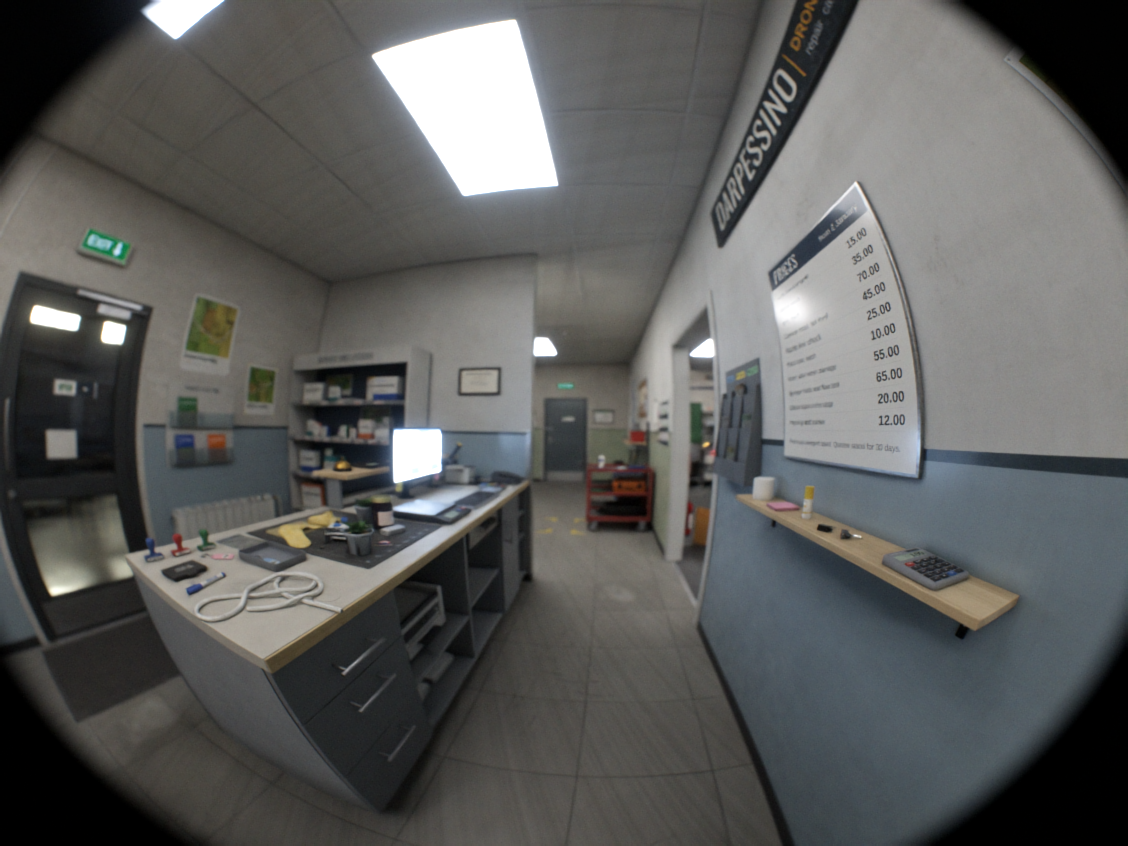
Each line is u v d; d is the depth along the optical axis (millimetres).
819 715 423
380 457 2557
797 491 892
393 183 1476
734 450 1329
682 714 898
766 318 1100
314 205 1522
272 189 1237
